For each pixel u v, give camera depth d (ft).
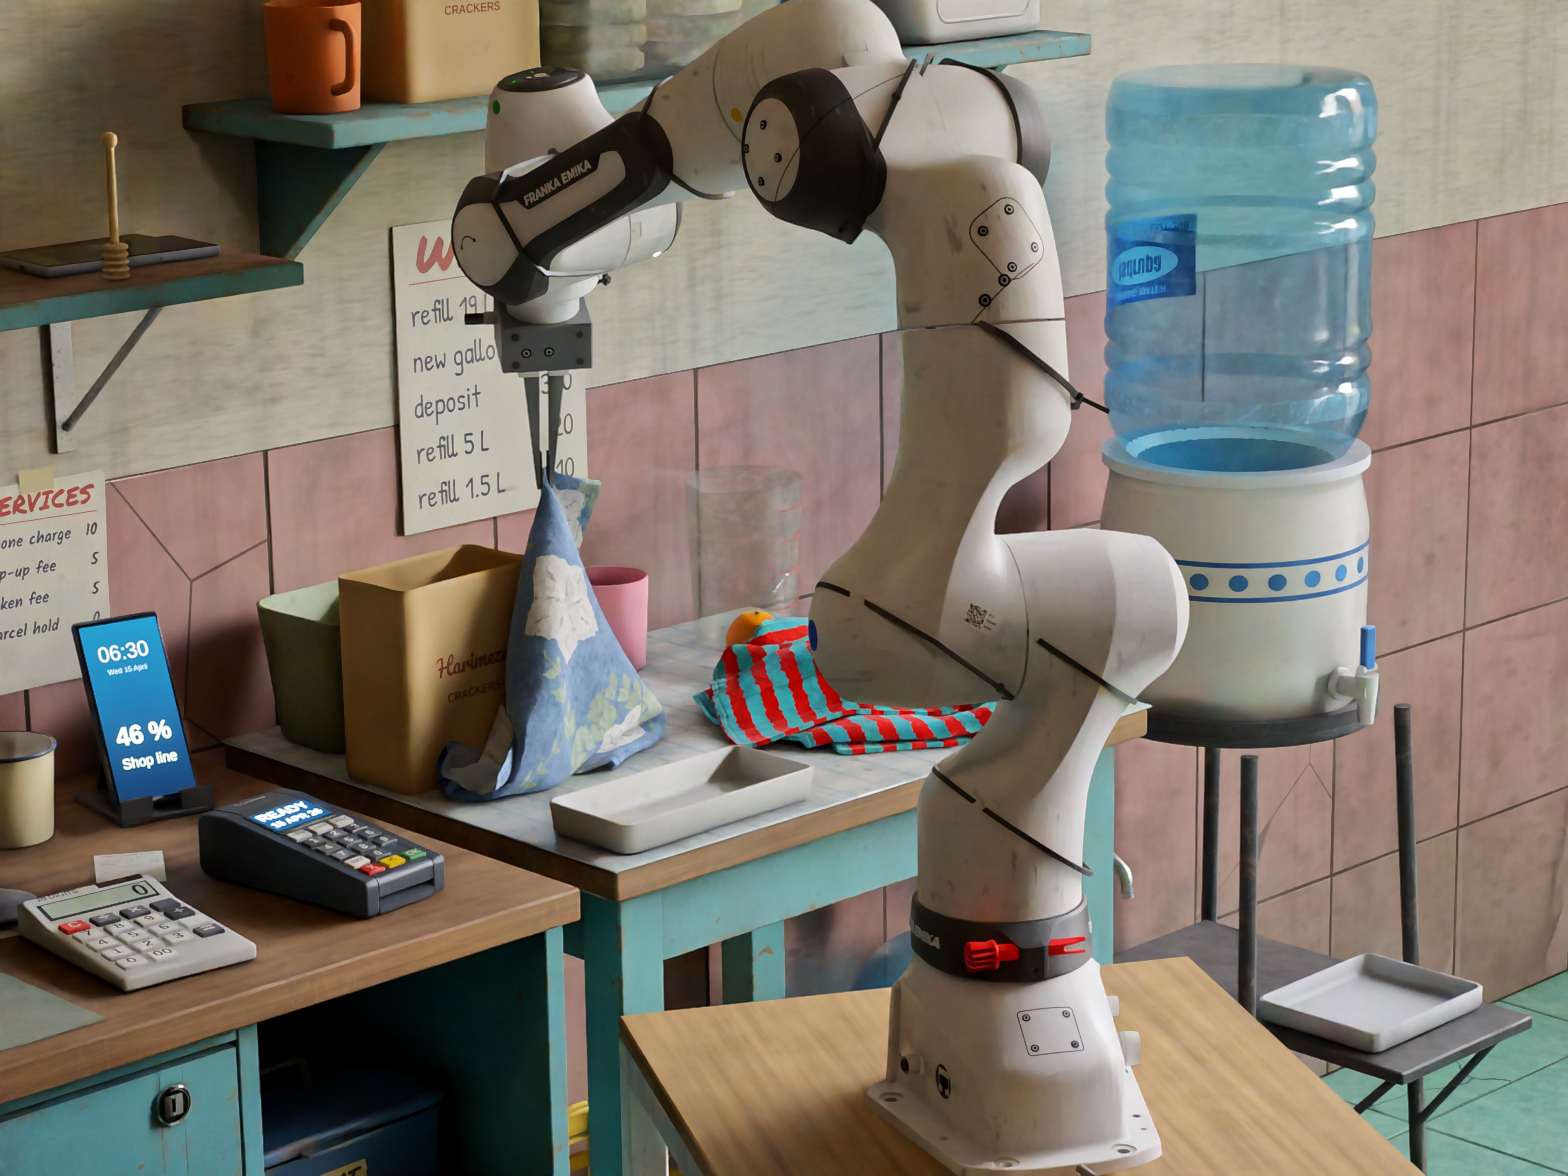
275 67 9.643
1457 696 14.612
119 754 9.602
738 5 10.588
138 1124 8.253
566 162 8.699
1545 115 14.367
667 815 9.299
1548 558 14.900
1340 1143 7.920
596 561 11.254
